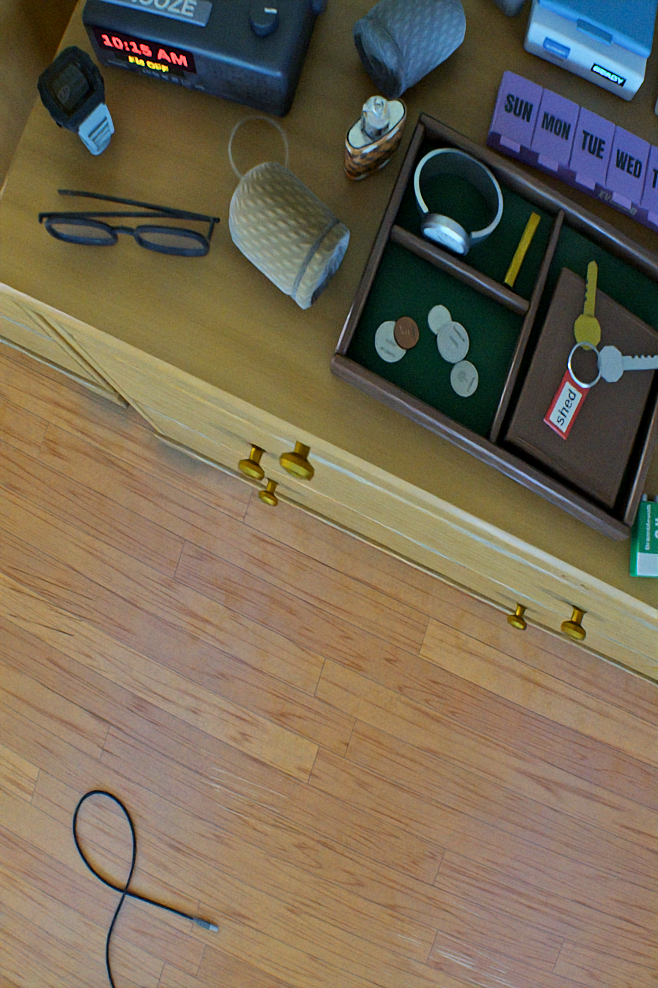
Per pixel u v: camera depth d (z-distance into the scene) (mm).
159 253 628
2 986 1369
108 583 1427
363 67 639
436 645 1413
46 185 634
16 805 1397
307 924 1377
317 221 575
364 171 622
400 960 1369
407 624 1417
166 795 1398
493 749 1398
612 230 598
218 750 1403
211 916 1379
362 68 639
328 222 581
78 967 1372
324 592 1423
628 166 606
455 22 594
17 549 1434
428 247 602
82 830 1393
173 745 1404
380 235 598
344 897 1380
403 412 608
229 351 621
